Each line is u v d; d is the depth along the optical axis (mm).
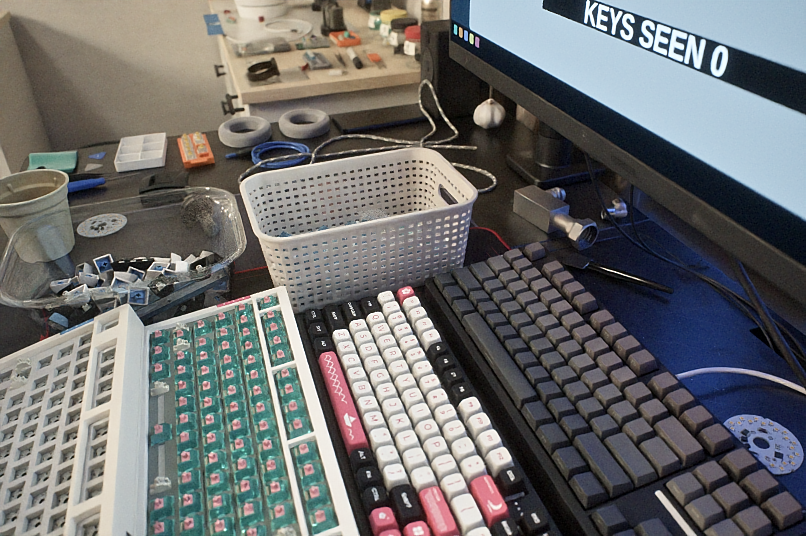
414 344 550
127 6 2167
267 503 416
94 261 671
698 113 386
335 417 504
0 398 530
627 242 754
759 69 334
